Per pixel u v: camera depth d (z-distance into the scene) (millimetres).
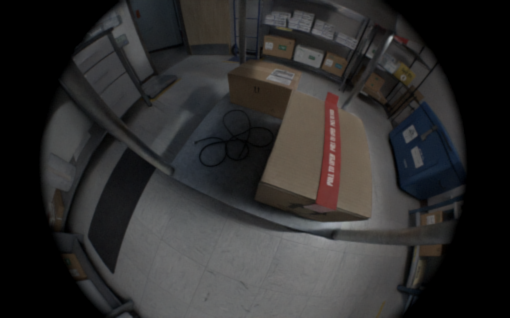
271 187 221
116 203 566
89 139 607
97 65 291
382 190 694
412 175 547
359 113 1079
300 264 513
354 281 429
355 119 315
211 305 389
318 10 673
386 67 683
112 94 536
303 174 227
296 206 285
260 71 474
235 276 481
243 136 528
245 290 447
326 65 1121
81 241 344
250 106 590
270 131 538
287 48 1101
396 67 598
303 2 642
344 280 444
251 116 582
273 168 230
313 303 395
